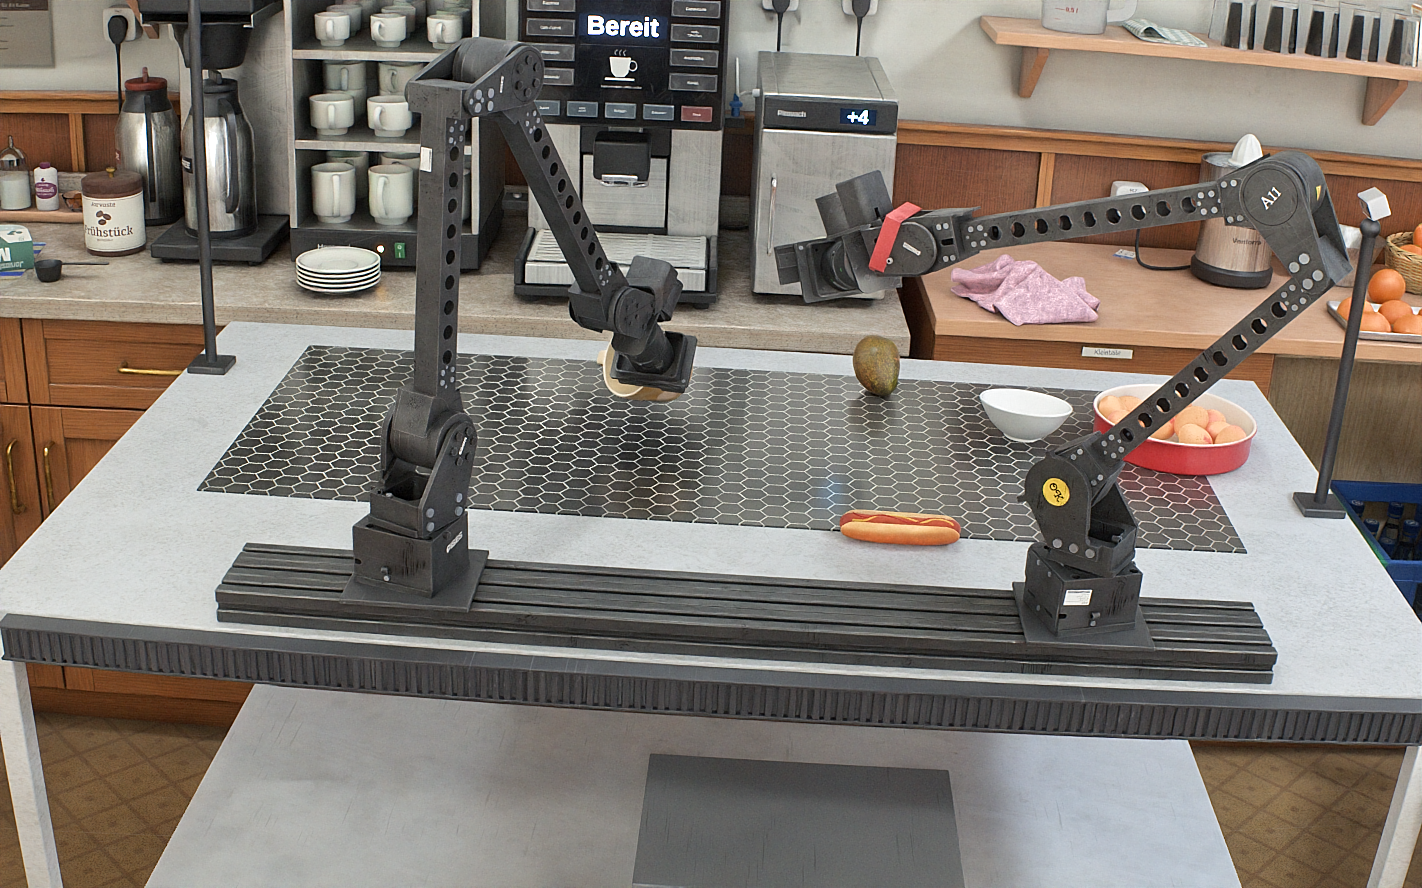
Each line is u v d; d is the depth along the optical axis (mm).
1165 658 1753
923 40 3241
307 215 3009
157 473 2147
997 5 3211
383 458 1789
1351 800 3106
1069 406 2372
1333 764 3226
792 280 1930
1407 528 3302
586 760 2765
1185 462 2272
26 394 2868
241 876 2422
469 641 1787
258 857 2468
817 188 2796
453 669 1755
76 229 3162
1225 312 2981
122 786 2995
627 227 2978
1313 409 3485
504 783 2691
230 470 2159
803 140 2765
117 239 2989
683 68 2685
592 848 2540
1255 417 2512
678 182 2944
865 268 1813
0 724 1862
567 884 2454
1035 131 3268
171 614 1805
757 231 2828
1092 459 1708
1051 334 2867
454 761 2742
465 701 2917
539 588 1829
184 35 2770
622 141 2790
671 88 2694
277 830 2535
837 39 3245
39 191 3237
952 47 3245
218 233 2978
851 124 2753
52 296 2779
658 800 2325
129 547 1948
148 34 3245
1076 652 1755
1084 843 2592
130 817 2908
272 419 2326
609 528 2059
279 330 2681
